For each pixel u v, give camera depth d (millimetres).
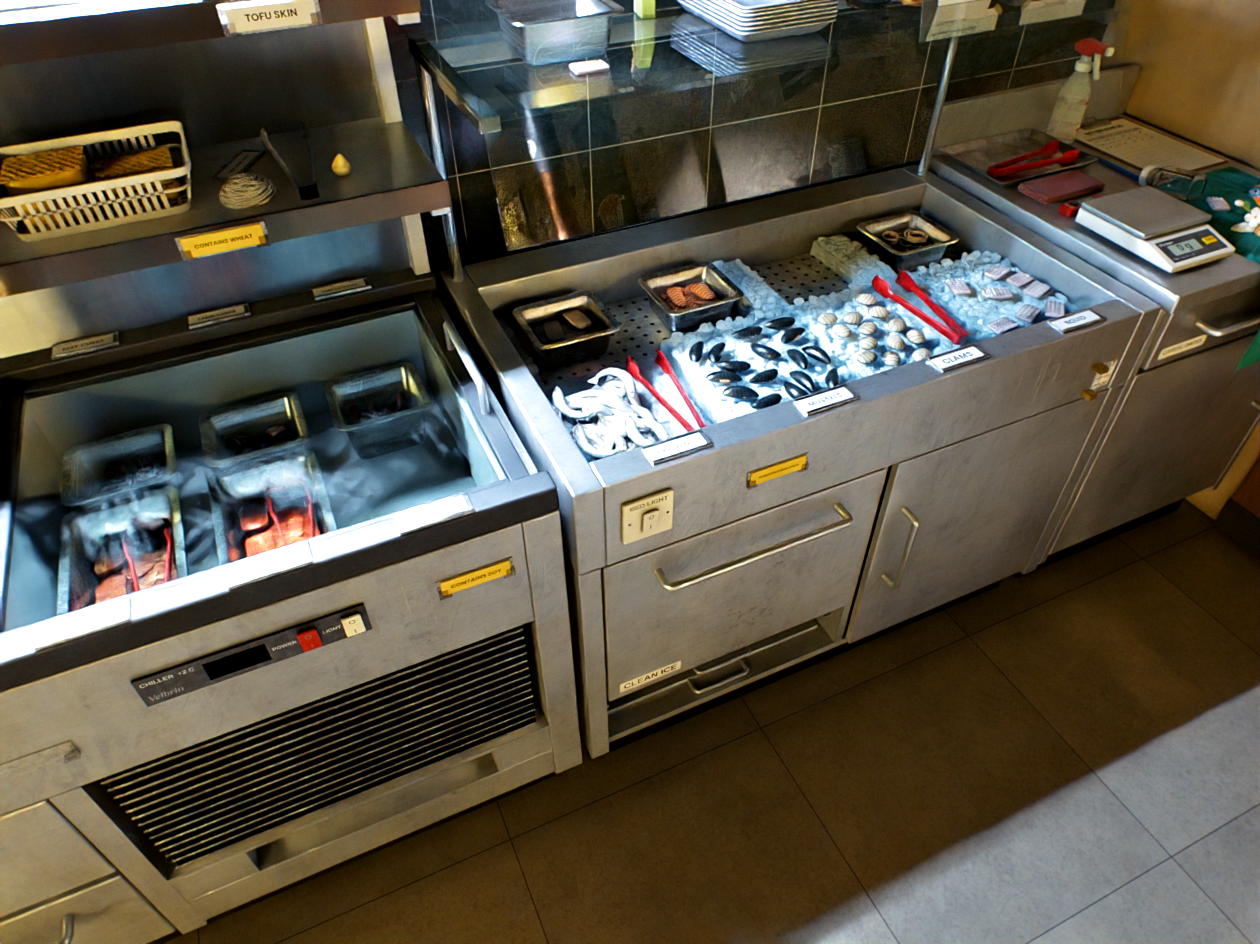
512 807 1810
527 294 1731
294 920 1647
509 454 1310
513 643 1428
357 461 1602
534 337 1620
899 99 2135
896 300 1685
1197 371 1856
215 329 1538
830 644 1943
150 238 1147
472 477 1568
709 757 1891
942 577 1928
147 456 1517
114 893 1363
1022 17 2140
